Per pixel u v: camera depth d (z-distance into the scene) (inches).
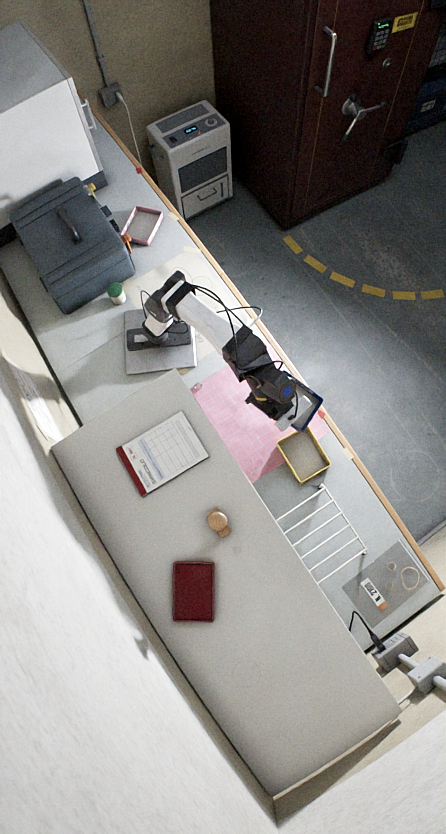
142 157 95.87
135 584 34.92
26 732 12.64
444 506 89.52
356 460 56.09
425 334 98.07
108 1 60.22
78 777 13.36
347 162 91.12
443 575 59.55
